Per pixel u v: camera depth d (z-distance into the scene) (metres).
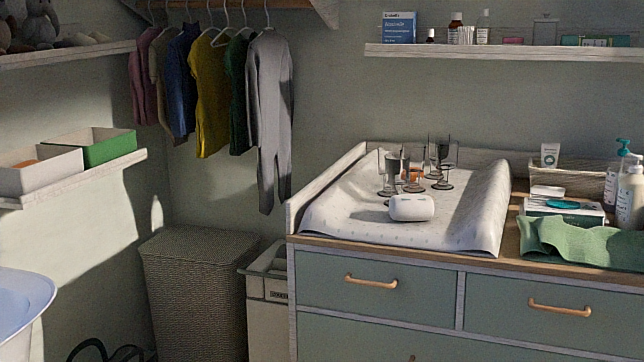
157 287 2.350
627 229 1.540
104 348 2.127
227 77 2.240
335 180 1.918
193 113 2.249
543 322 1.446
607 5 1.871
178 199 2.597
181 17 2.360
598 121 1.969
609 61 1.758
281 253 2.237
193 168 2.530
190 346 2.387
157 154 2.490
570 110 1.987
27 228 1.880
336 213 1.630
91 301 2.186
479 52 1.869
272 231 2.486
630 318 1.377
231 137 2.072
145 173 2.424
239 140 2.075
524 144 2.064
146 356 2.202
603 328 1.403
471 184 1.908
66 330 2.078
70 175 1.761
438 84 2.105
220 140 2.234
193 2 2.111
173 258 2.277
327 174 1.840
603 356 1.421
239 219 2.523
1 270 1.447
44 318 1.978
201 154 2.116
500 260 1.444
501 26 1.988
